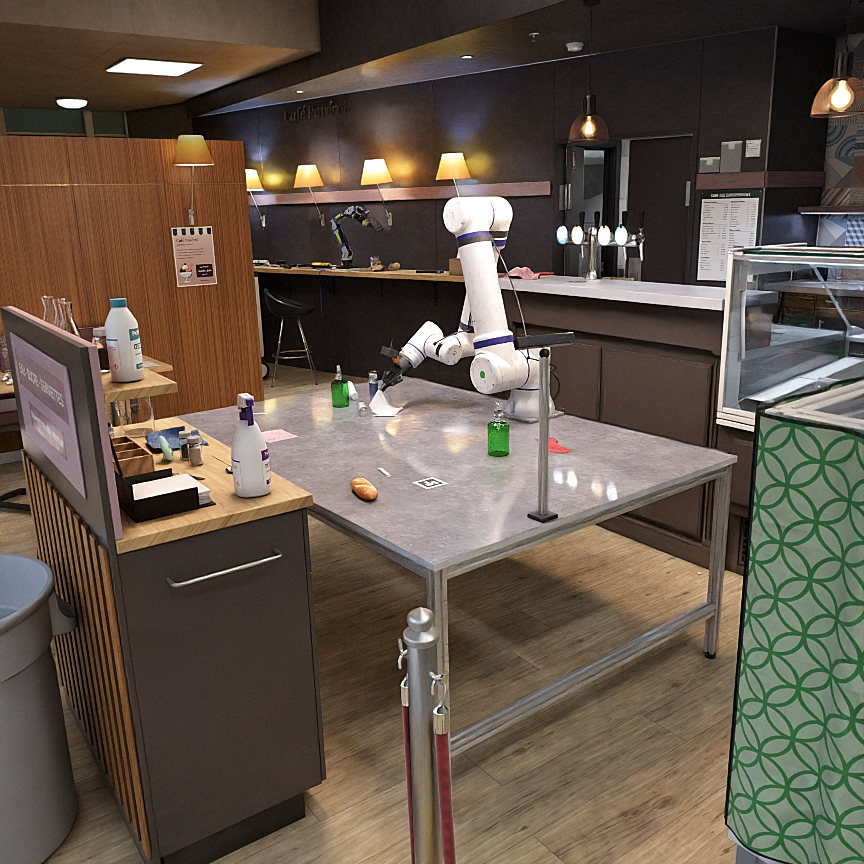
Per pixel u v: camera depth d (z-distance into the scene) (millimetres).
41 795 2035
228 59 6429
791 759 1074
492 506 2330
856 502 930
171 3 5524
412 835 1497
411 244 7179
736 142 5208
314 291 8143
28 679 1975
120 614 1781
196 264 5961
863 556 931
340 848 2098
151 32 5488
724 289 3585
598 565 3701
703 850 2060
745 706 1114
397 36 5362
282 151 7998
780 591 1034
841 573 968
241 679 1993
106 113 9425
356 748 2487
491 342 3088
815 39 5156
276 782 2118
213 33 5723
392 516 2274
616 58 5602
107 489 1710
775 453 1005
